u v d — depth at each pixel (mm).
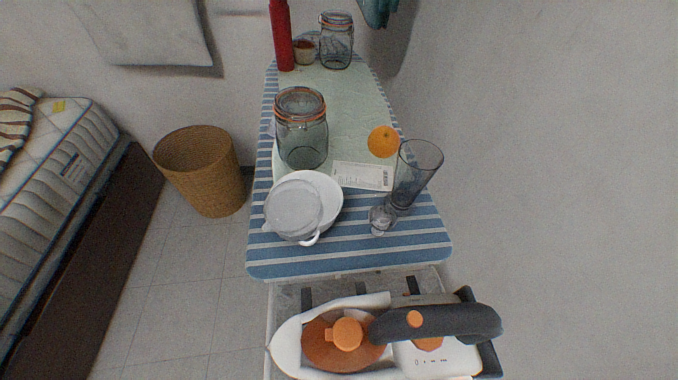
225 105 1251
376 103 688
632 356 263
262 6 952
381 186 500
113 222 1122
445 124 580
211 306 1146
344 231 431
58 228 886
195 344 1051
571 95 305
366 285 385
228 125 1344
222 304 1155
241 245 1343
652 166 238
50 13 885
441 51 576
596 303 293
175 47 943
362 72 795
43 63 1002
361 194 485
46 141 898
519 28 370
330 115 638
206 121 1307
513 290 415
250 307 1156
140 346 1033
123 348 1025
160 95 1167
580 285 309
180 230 1371
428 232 443
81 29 932
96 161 1065
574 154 306
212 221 1420
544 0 330
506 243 423
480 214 482
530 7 350
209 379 983
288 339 300
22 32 916
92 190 1033
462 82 509
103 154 1105
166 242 1322
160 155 1198
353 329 261
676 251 226
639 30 240
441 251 421
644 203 245
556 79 321
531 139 363
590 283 298
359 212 459
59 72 1035
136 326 1076
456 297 321
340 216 450
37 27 910
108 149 1135
